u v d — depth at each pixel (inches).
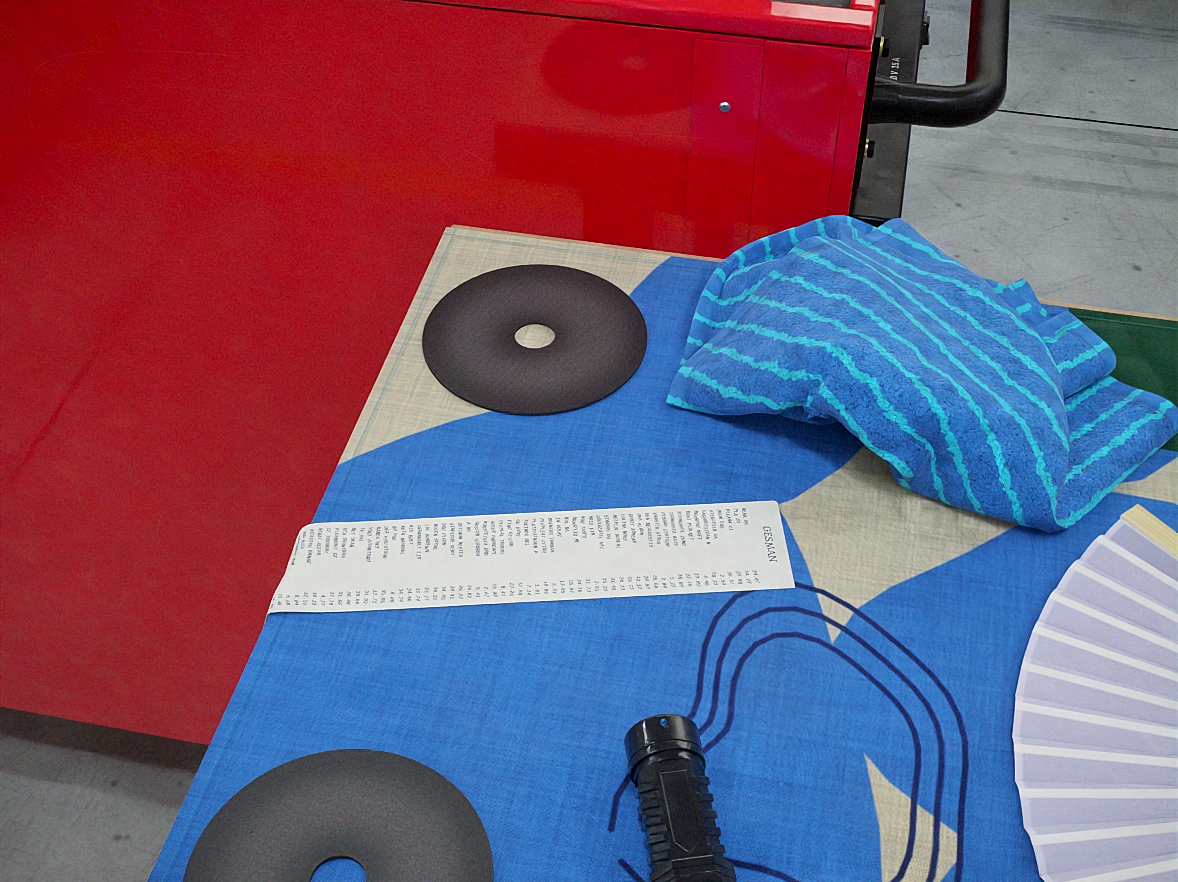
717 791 25.45
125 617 55.21
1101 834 24.58
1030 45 109.48
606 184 37.37
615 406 32.01
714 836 23.71
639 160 36.67
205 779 25.66
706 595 28.41
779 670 27.20
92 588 54.35
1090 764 25.48
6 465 50.39
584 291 34.51
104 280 43.38
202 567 52.06
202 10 36.32
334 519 29.79
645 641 27.66
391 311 41.86
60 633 56.88
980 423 28.64
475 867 24.37
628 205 37.67
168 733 60.33
